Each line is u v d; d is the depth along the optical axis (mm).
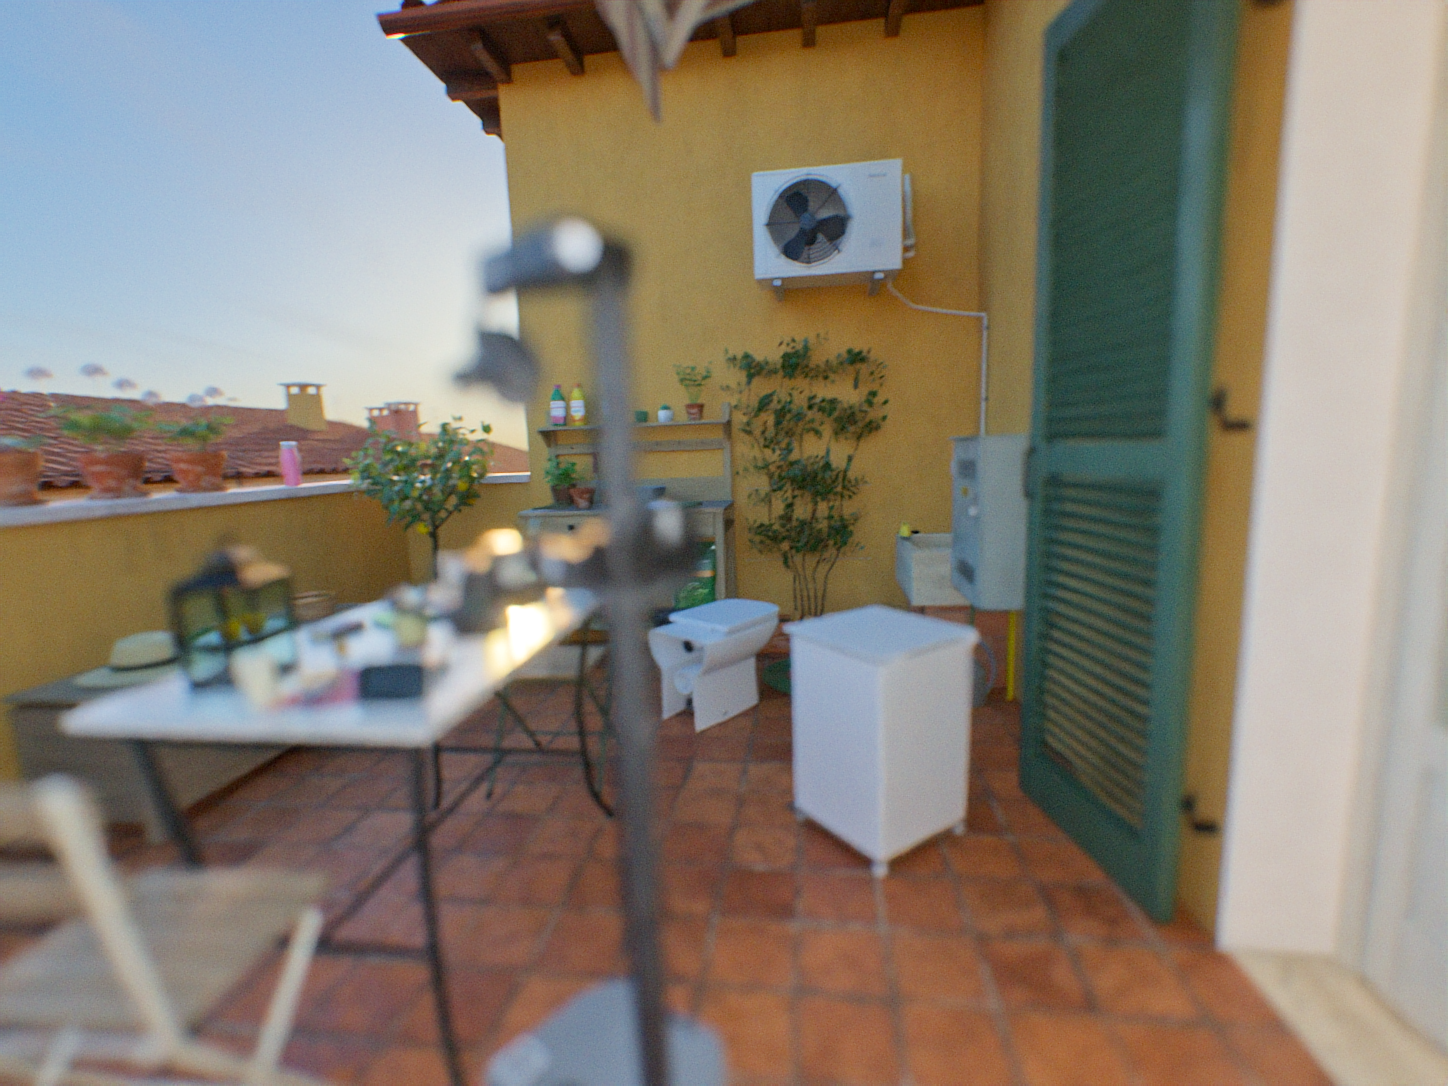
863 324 3592
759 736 2643
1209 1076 1184
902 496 3704
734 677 2843
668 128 3574
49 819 706
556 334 3830
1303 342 1272
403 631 1502
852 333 3607
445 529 4113
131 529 2470
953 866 1794
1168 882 1523
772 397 3527
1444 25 1156
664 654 2870
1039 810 2047
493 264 771
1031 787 2075
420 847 1168
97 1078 1074
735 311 3673
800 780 2014
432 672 1238
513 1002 1401
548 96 3634
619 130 3610
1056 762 1934
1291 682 1369
